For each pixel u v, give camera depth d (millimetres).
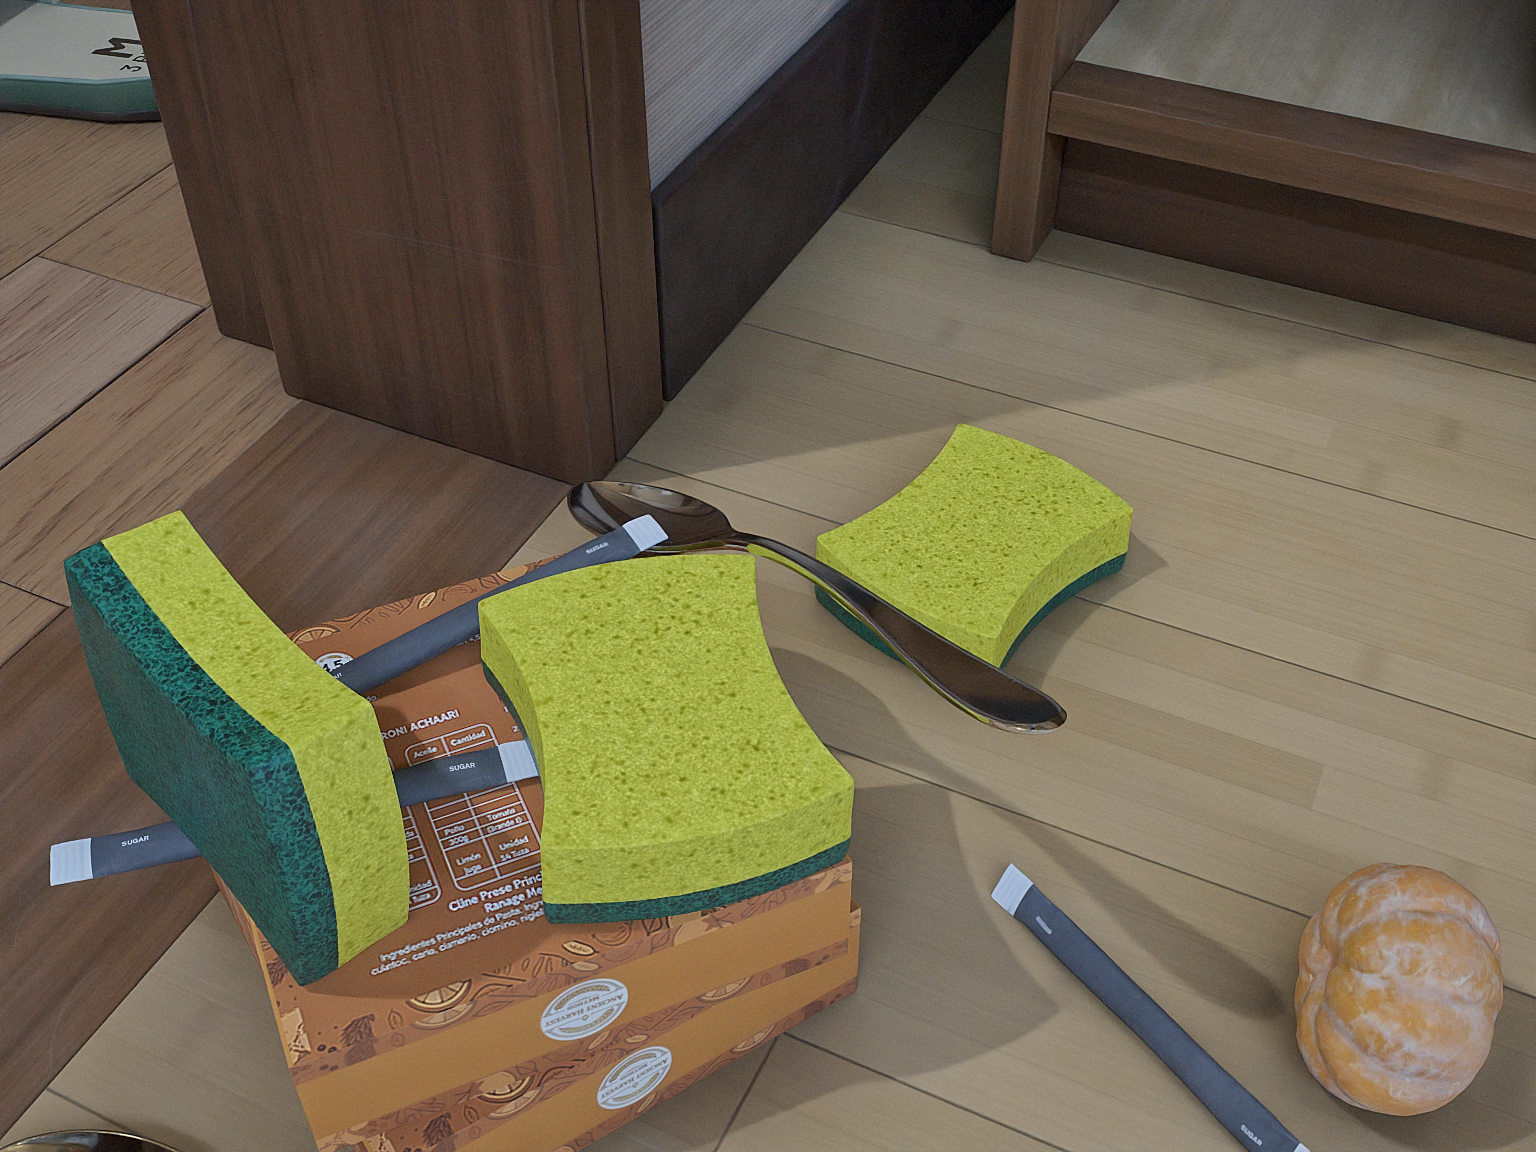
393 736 415
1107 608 552
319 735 322
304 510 590
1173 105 642
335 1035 354
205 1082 427
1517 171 605
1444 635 543
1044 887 470
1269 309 679
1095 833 484
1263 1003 443
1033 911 456
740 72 622
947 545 534
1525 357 654
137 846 382
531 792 402
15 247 716
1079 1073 428
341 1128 369
